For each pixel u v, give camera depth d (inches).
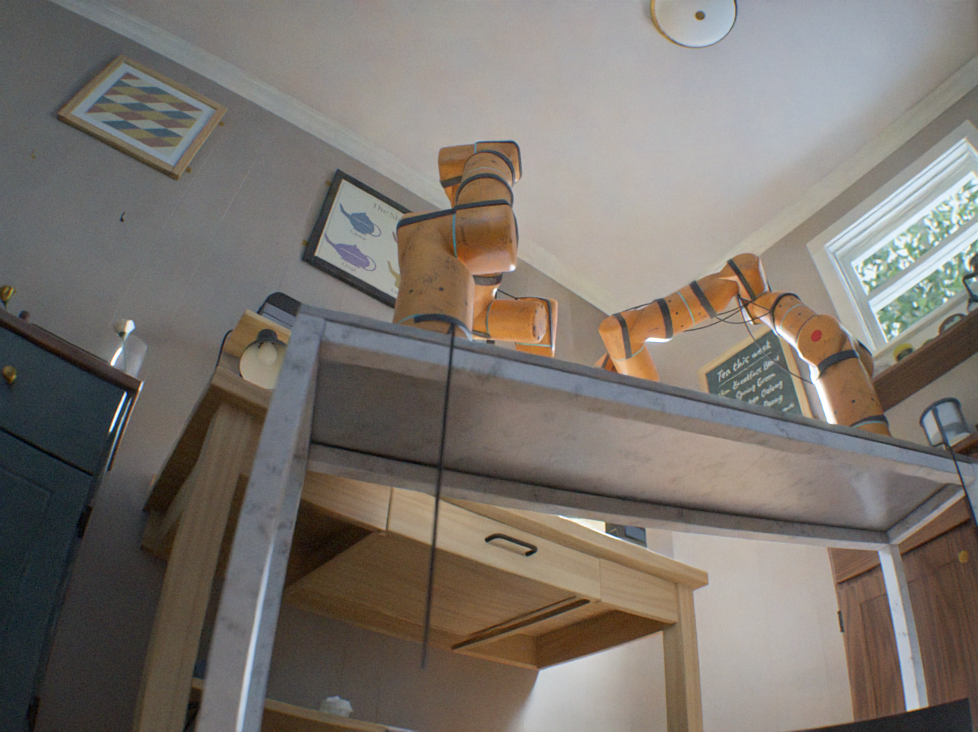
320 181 89.17
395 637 60.84
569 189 104.15
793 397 88.89
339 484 40.44
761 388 95.01
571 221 109.20
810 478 39.87
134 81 74.40
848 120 87.87
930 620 44.60
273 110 90.45
